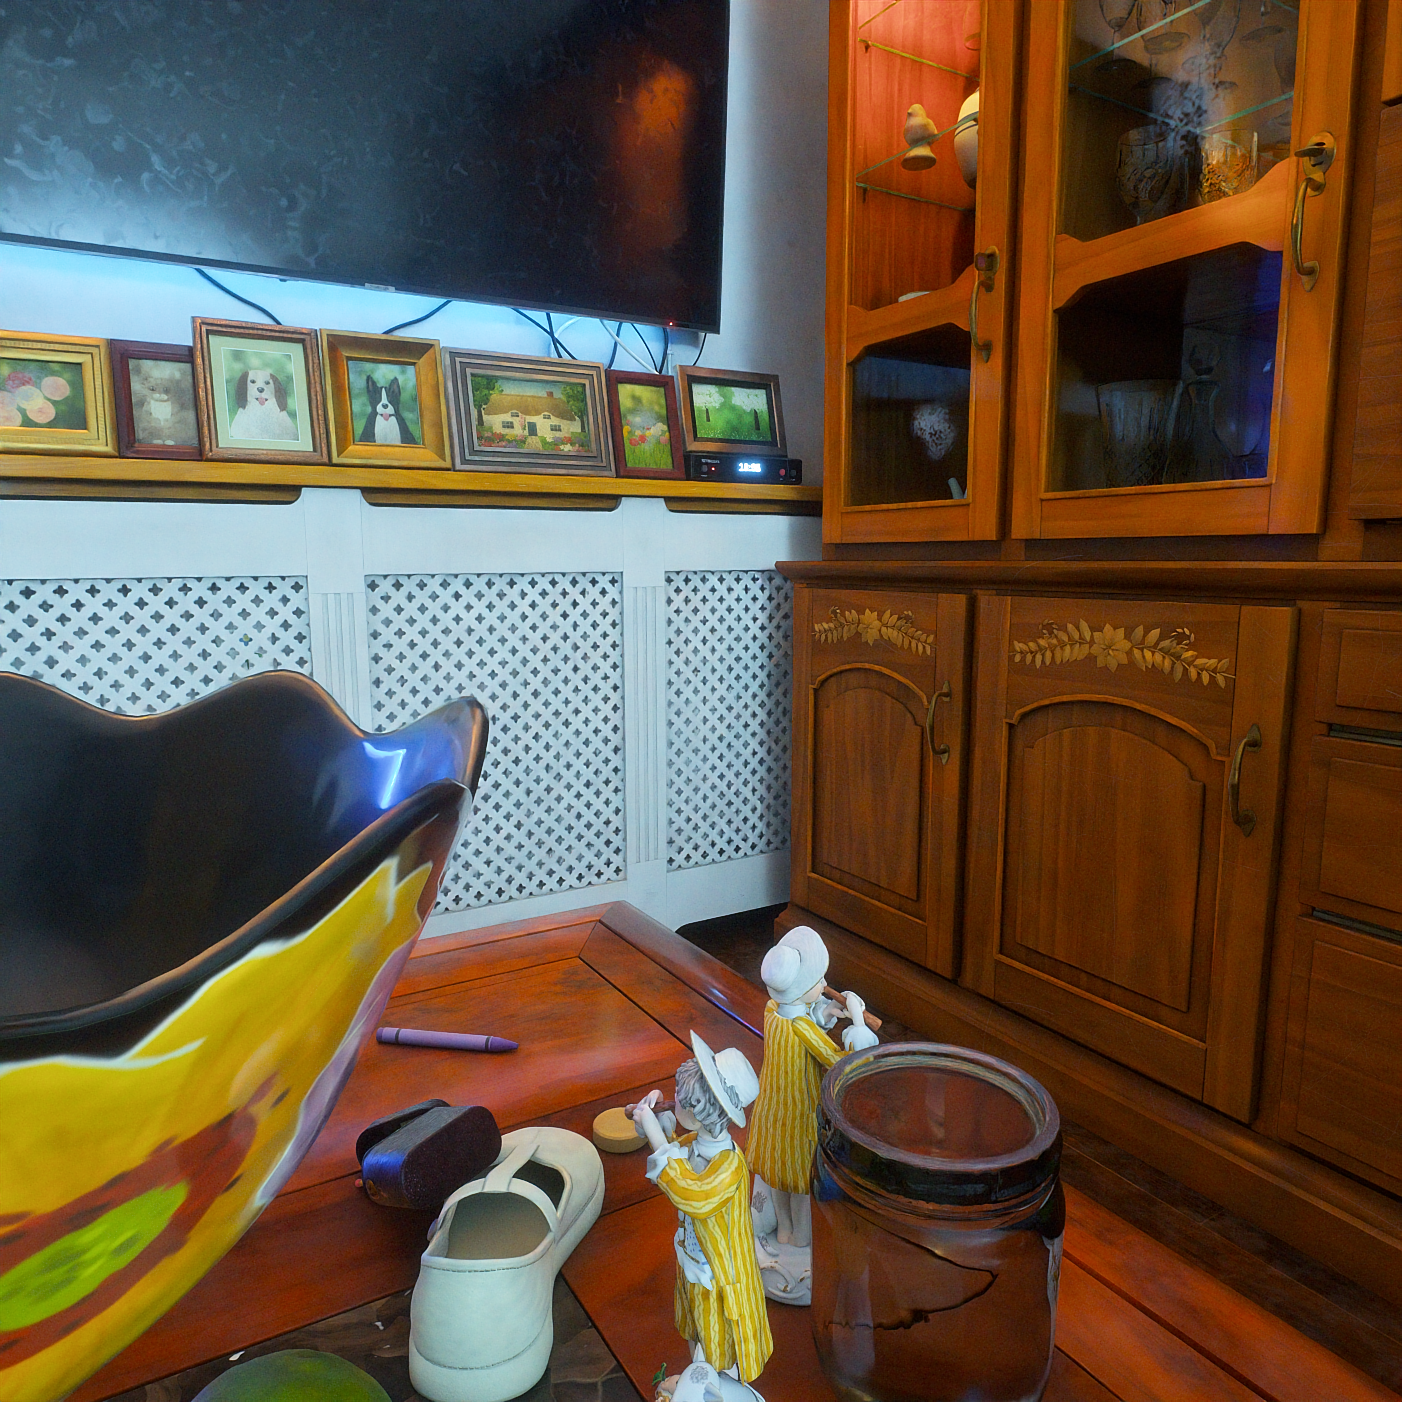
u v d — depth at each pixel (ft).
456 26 5.190
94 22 4.418
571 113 5.580
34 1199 0.395
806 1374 1.182
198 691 4.722
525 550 5.438
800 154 6.778
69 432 4.320
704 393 6.036
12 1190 0.383
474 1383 1.123
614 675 5.846
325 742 1.018
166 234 4.706
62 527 4.335
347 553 4.963
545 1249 1.239
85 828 1.057
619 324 6.207
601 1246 1.407
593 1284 1.332
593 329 6.167
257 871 0.998
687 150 5.975
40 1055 0.363
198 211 4.755
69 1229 0.423
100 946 1.012
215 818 1.042
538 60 5.435
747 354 6.755
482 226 5.445
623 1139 1.621
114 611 4.504
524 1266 1.160
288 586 4.871
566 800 5.785
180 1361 1.202
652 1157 0.997
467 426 5.226
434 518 5.164
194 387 4.670
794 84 6.688
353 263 5.147
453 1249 1.341
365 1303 1.302
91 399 4.371
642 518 5.780
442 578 5.256
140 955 1.002
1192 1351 1.211
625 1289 1.323
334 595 4.957
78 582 4.647
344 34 4.933
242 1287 1.327
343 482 4.853
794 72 6.677
